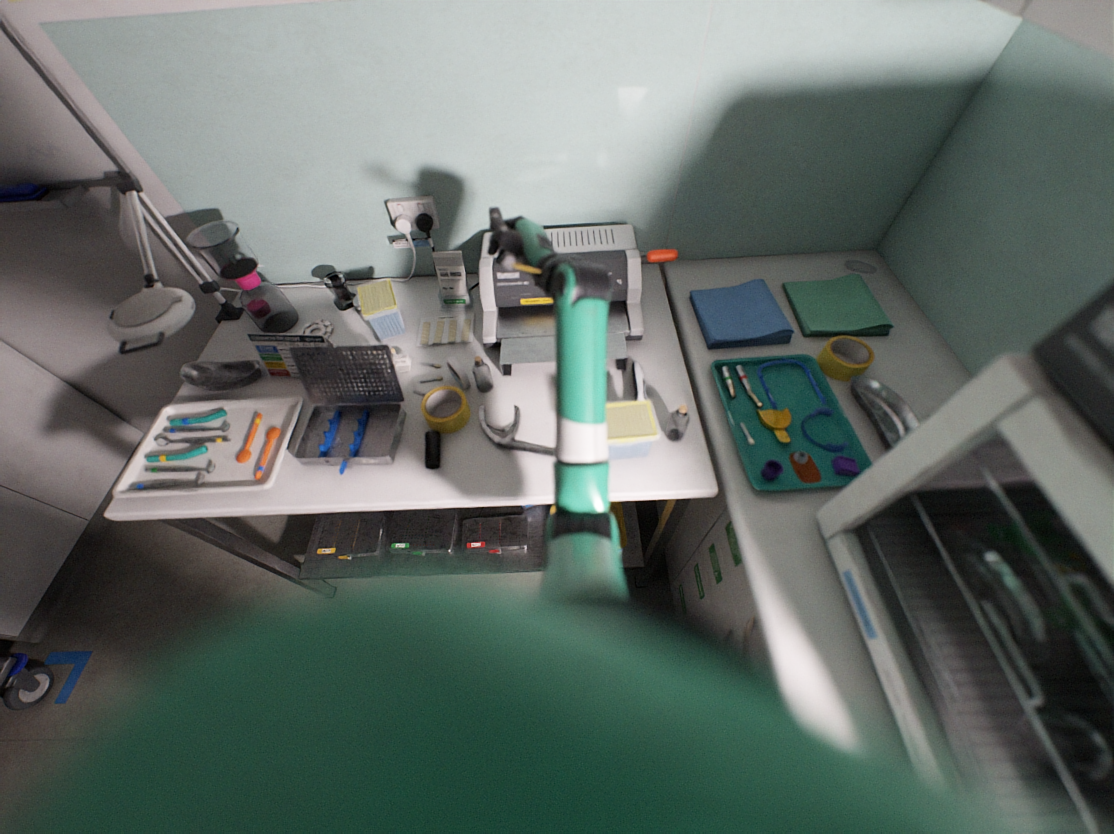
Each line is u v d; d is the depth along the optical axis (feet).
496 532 4.807
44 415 5.178
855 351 3.288
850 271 3.939
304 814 0.199
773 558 2.515
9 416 4.851
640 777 0.200
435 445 2.974
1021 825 0.194
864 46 2.840
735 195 3.643
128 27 2.689
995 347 3.008
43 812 0.205
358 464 3.015
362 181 3.486
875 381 3.071
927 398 3.100
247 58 2.826
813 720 0.225
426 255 4.054
